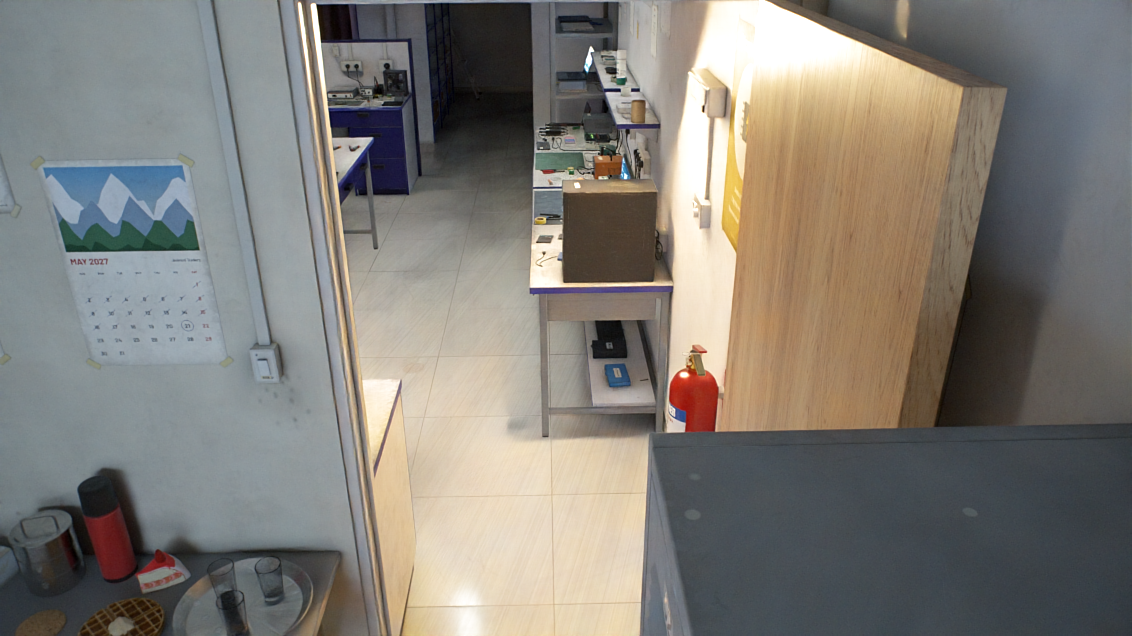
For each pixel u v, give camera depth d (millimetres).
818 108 1166
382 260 5743
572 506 3336
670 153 3485
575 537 3168
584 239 3381
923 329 832
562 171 4980
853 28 1115
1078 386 817
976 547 508
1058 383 849
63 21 1502
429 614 2819
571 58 7193
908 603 467
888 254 906
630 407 3737
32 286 1724
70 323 1762
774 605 466
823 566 494
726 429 1871
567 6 7009
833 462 589
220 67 1532
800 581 483
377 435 2458
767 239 1475
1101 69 775
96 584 1934
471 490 3432
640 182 3411
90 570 1976
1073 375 825
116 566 1916
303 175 1651
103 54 1529
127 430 1880
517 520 3261
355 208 6777
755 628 451
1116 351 761
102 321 1761
